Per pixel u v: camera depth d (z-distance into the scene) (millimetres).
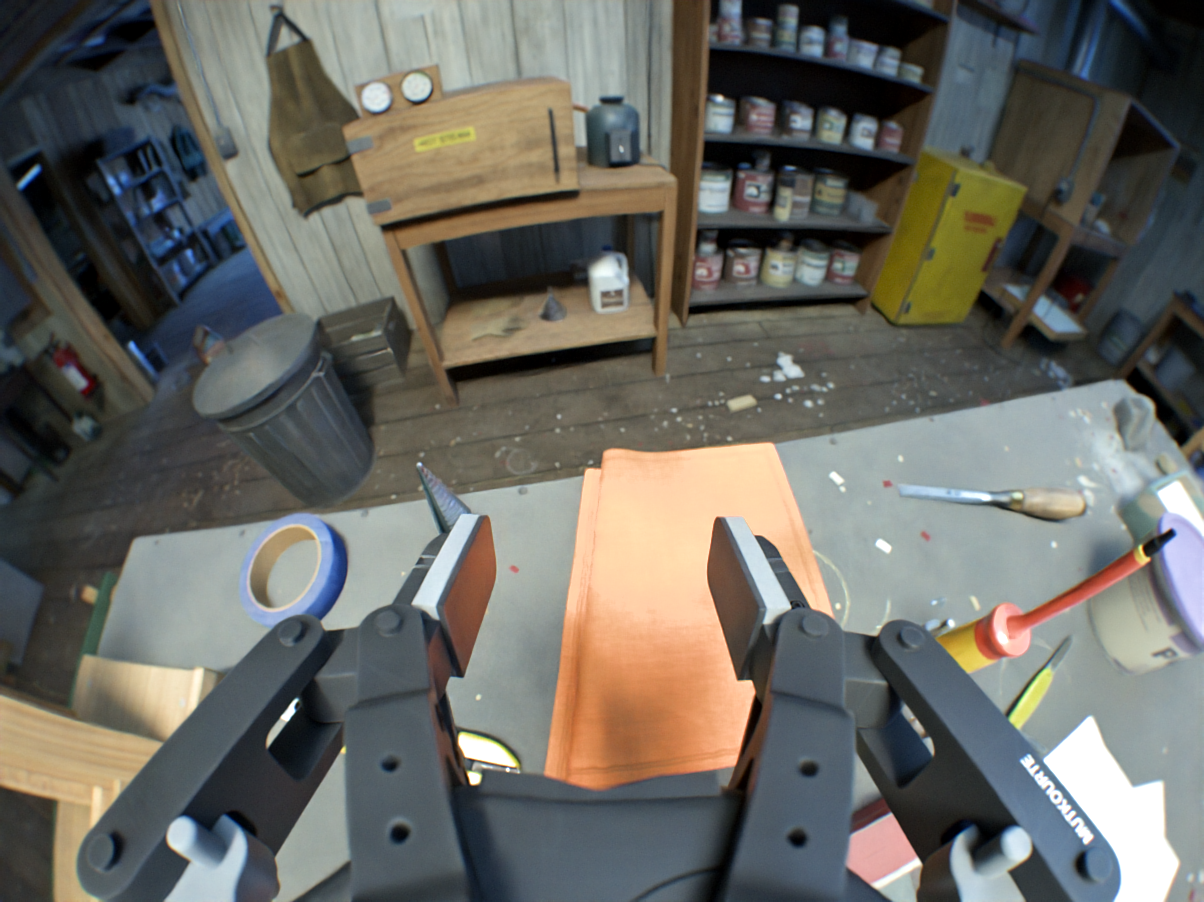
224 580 298
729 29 980
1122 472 307
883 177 1532
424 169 922
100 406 1799
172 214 2925
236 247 3622
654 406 1606
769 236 1926
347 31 949
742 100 1324
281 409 1016
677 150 1464
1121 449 329
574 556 311
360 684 53
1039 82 979
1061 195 1137
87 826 115
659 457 364
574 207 1123
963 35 1023
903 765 52
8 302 922
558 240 1843
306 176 1309
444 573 82
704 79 1077
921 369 1703
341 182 1380
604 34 1154
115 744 140
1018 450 344
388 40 1023
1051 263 1355
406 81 761
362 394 1758
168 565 304
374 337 1574
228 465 1535
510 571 306
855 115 1365
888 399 1583
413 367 1849
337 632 68
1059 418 370
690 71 1130
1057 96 926
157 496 1435
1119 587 193
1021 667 213
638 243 1915
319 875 160
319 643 60
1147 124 685
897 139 1272
